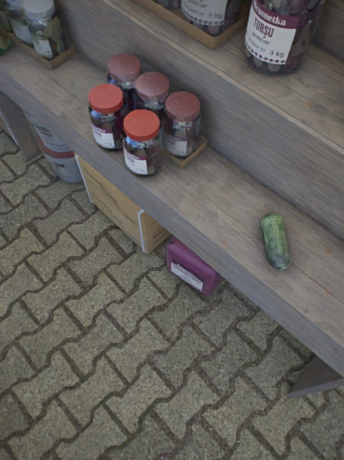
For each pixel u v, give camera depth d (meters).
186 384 1.489
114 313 1.611
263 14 0.766
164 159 1.069
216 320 1.605
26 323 1.585
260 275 0.914
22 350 1.538
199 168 1.057
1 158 1.978
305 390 1.287
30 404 1.444
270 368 1.519
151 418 1.429
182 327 1.591
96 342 1.554
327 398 1.474
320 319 0.868
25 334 1.568
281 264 0.886
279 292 0.896
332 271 0.922
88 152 1.176
